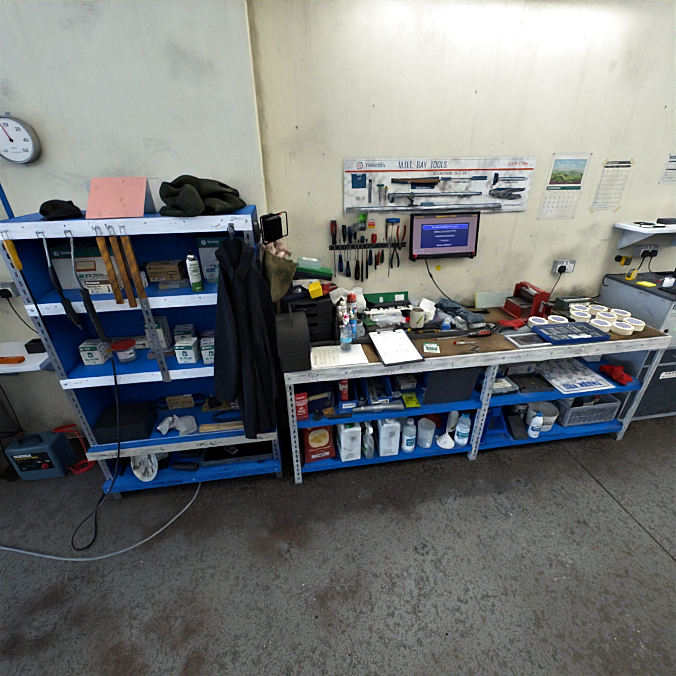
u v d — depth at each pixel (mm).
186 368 1751
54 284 1408
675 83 2038
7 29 1419
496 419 2394
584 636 1448
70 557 1761
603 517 1928
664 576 1651
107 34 1473
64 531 1887
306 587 1629
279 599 1585
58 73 1506
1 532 1883
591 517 1929
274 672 1358
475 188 2131
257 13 1616
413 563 1721
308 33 1678
